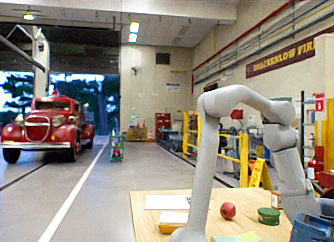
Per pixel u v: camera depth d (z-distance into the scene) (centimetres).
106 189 485.1
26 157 901.1
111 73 1669.9
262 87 906.1
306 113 690.9
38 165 740.7
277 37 822.9
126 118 1687.9
